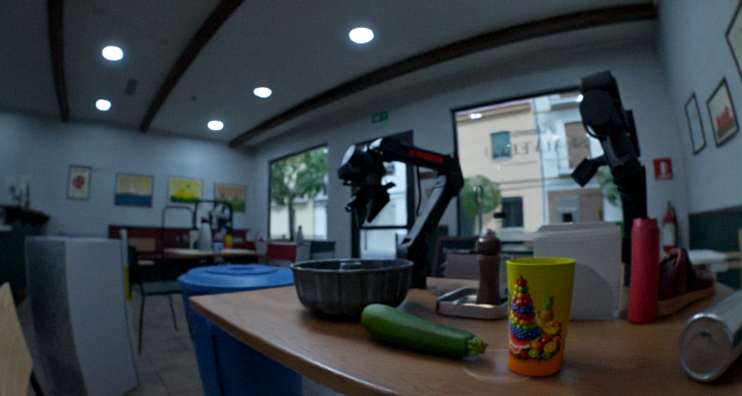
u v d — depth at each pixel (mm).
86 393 816
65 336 835
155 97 3622
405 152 885
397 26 2700
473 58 3251
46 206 3120
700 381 162
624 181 404
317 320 547
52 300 844
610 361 275
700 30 1040
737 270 985
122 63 2554
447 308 568
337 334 469
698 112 1451
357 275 535
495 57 3182
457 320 536
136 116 4131
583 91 463
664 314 370
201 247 2237
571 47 2695
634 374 229
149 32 2189
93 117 3732
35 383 257
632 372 234
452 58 3071
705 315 177
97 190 3957
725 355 142
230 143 6140
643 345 290
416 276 877
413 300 723
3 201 2382
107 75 2685
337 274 532
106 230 4081
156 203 4920
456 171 953
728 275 1105
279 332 463
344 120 4864
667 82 2067
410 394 273
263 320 525
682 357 194
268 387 1071
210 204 5863
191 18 2180
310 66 3438
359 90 3911
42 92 2407
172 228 5118
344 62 3394
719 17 751
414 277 878
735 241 1037
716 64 984
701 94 1337
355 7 2392
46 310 838
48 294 845
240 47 2843
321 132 5205
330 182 4982
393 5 2373
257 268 1333
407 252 862
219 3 2063
